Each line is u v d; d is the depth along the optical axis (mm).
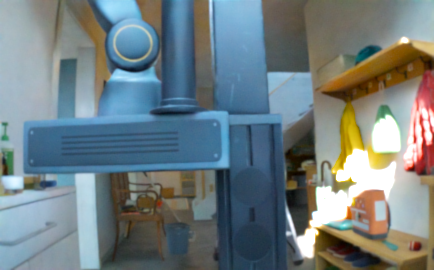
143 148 407
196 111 408
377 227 1465
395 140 1593
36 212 778
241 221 469
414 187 1518
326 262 2051
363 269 1617
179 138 408
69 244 1006
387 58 1449
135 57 566
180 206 6474
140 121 412
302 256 2711
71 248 1021
